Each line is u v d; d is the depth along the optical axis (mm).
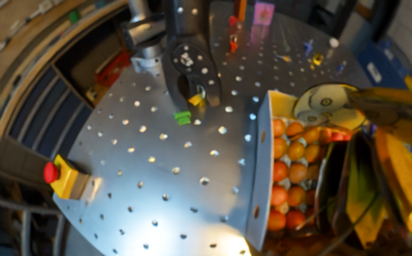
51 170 137
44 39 398
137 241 162
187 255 155
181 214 191
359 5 581
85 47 822
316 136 196
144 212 189
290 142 225
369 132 245
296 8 2151
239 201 199
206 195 206
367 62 493
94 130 264
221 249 160
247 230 167
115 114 284
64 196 148
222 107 287
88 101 980
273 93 219
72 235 563
